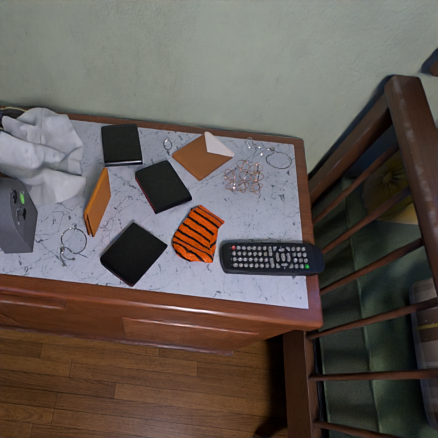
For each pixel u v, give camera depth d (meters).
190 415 0.885
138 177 0.508
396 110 0.460
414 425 0.459
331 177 0.650
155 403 0.894
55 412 0.876
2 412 0.871
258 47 0.482
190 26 0.465
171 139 0.558
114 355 0.940
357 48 0.468
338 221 0.645
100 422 0.870
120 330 0.727
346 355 0.572
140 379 0.917
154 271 0.461
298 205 0.514
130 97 0.592
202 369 0.933
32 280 0.452
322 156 0.678
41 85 0.589
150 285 0.452
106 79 0.562
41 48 0.522
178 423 0.876
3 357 0.926
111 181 0.519
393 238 0.577
